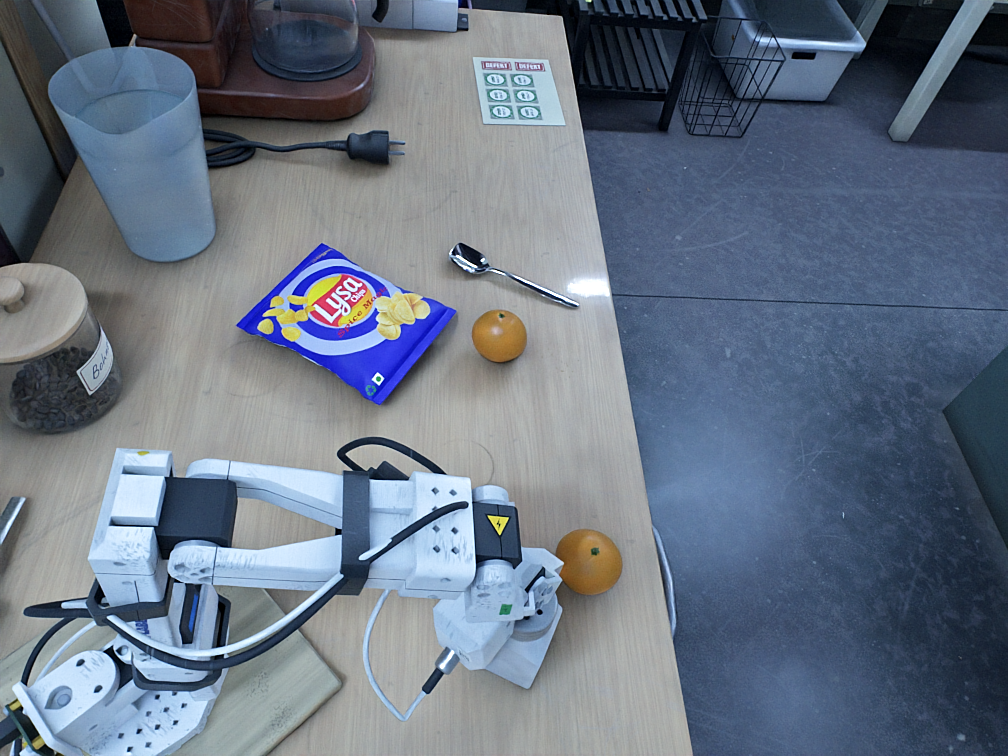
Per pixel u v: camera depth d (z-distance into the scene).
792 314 2.026
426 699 0.537
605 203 2.221
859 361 1.950
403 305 0.701
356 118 0.931
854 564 1.600
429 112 0.954
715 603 1.516
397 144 0.881
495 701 0.541
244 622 0.545
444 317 0.719
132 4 0.787
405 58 1.021
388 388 0.669
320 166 0.870
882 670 1.469
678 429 1.762
